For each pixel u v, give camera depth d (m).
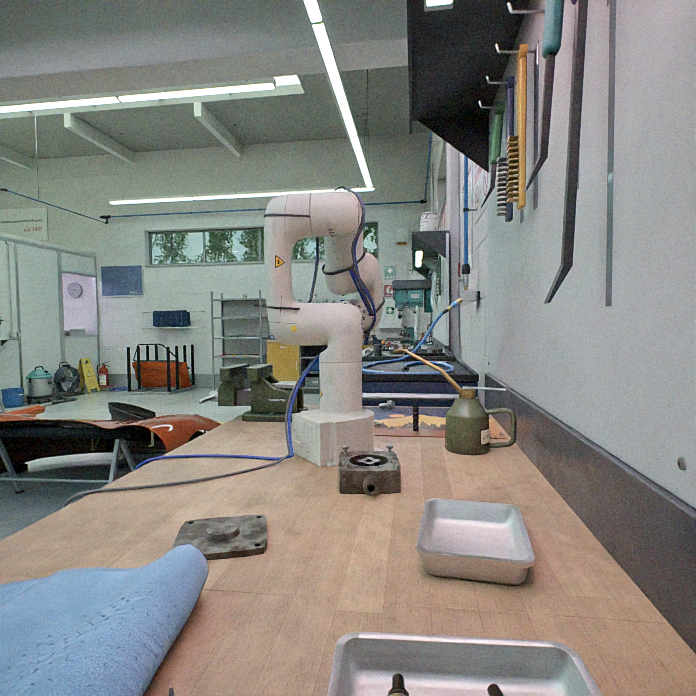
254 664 0.324
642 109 0.415
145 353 8.613
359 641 0.310
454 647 0.305
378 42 2.990
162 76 3.366
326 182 7.985
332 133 7.719
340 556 0.474
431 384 1.450
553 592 0.407
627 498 0.431
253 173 8.160
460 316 2.933
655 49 0.393
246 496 0.644
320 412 0.840
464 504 0.543
